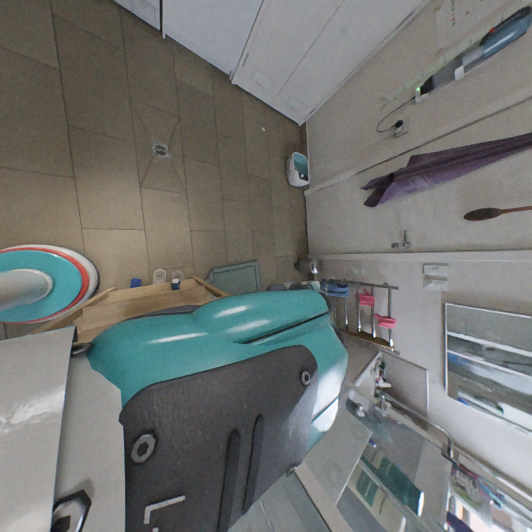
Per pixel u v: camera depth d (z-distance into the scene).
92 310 0.564
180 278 1.142
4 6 0.722
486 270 0.924
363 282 1.425
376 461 0.475
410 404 1.278
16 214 0.741
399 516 0.380
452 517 0.812
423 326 1.176
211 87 1.292
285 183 1.803
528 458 0.866
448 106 0.985
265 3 0.961
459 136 0.963
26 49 0.757
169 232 1.115
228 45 1.144
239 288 1.442
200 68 1.240
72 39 0.844
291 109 1.711
